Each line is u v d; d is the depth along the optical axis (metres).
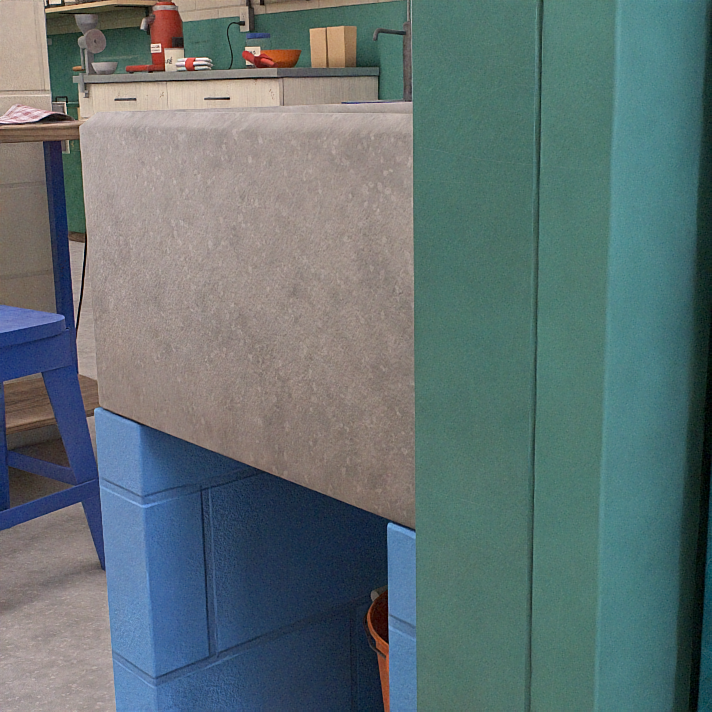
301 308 0.899
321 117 0.860
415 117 0.686
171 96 5.277
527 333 0.648
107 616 1.797
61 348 1.872
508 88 0.629
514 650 0.698
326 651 1.352
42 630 1.754
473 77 0.647
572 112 0.599
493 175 0.648
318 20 5.254
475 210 0.662
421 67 0.676
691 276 0.650
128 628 1.216
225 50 5.826
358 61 5.098
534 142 0.622
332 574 1.338
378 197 0.811
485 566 0.705
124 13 6.483
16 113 2.311
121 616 1.224
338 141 0.833
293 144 0.873
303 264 0.888
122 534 1.191
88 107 5.870
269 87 4.723
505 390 0.668
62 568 1.981
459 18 0.647
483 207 0.657
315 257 0.876
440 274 0.693
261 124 0.907
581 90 0.593
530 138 0.623
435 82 0.669
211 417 1.024
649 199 0.611
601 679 0.655
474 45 0.642
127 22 6.475
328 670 1.359
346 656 1.375
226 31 5.793
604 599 0.644
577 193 0.606
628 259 0.607
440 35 0.660
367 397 0.857
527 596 0.683
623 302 0.610
